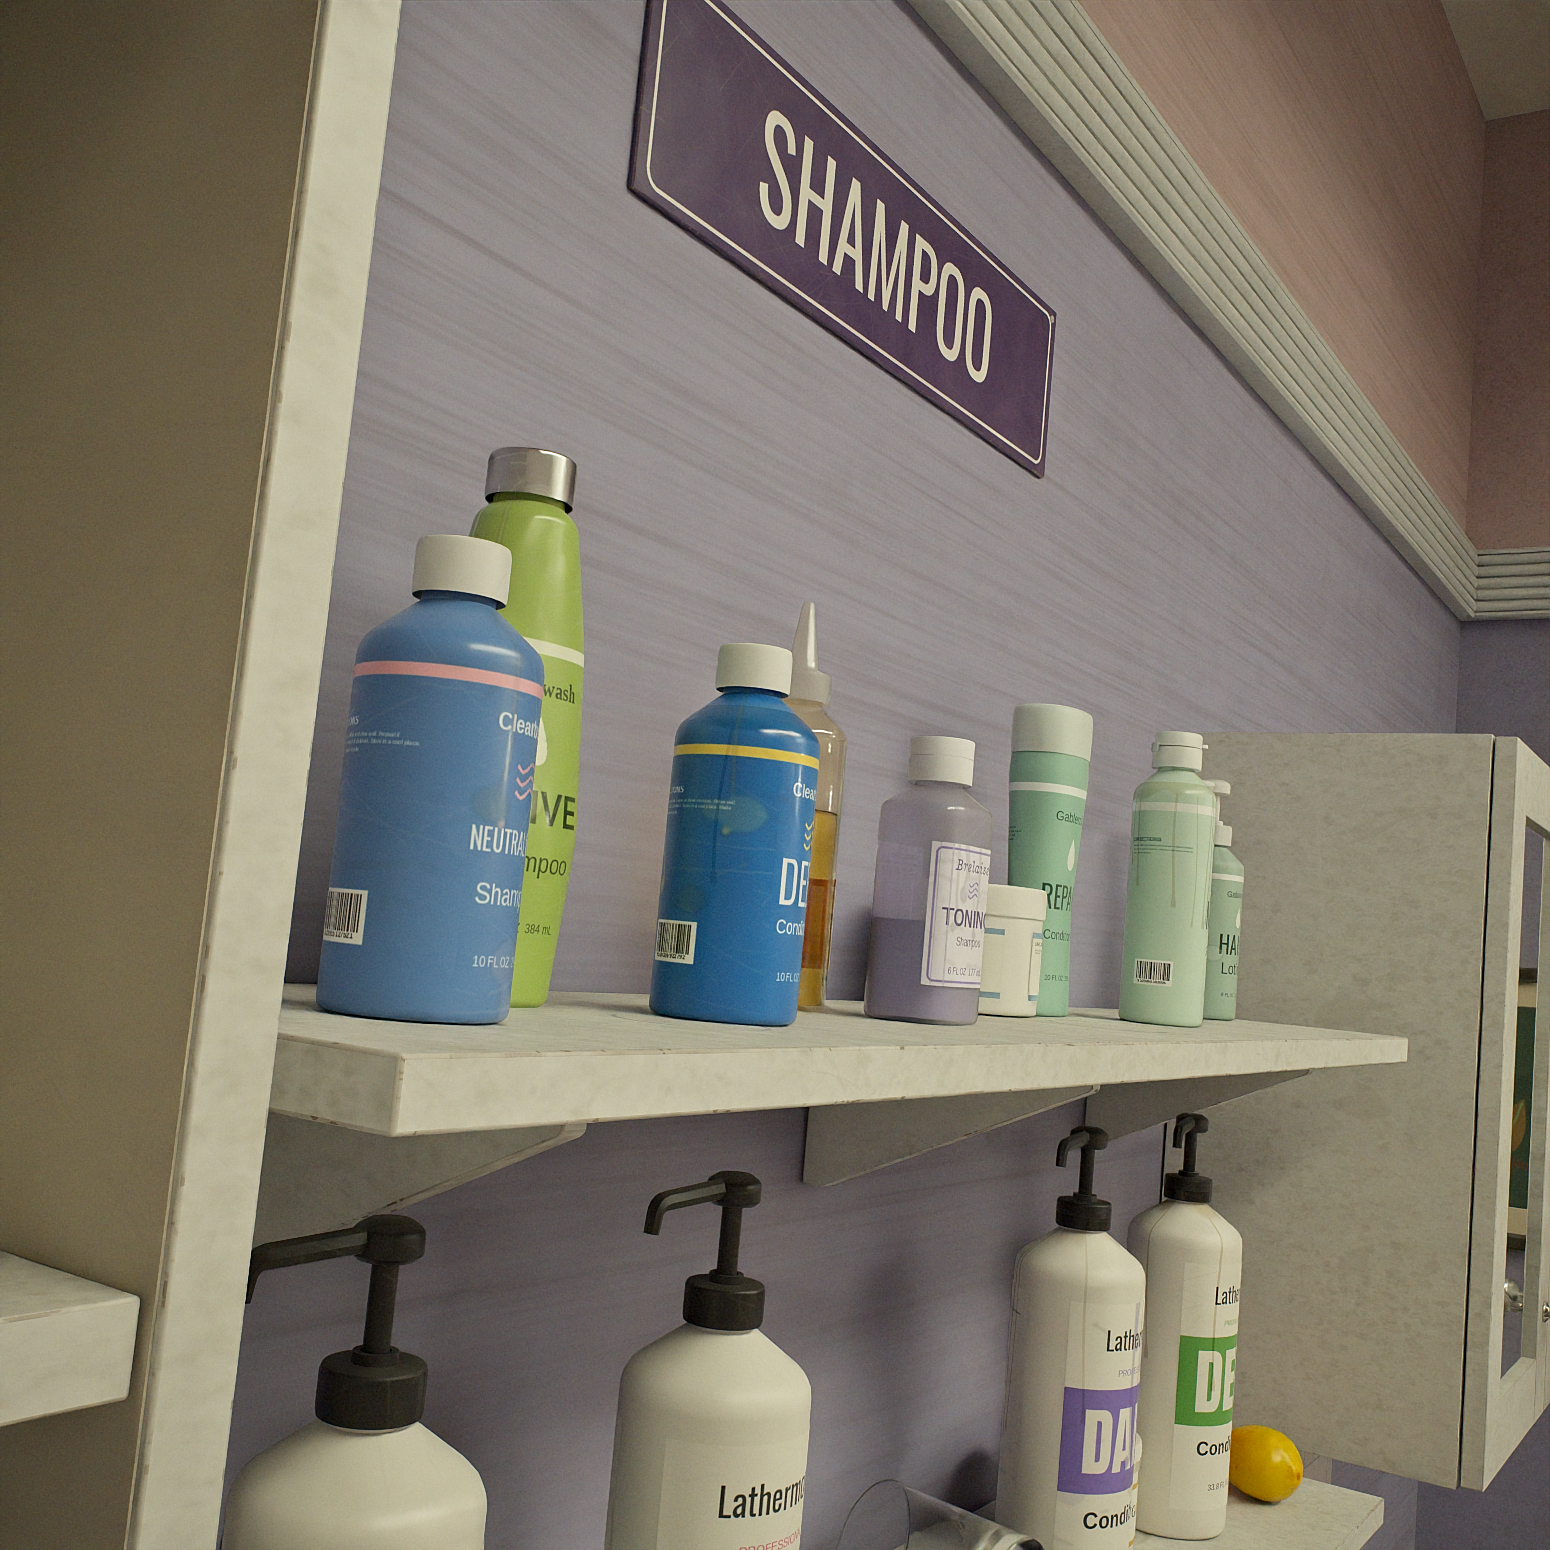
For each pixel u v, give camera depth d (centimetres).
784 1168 92.6
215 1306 28.7
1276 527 170.7
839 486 96.0
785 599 91.4
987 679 113.3
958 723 109.7
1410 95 218.1
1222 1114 142.9
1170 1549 109.7
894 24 100.3
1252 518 163.6
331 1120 38.7
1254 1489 120.2
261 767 29.3
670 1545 63.5
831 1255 97.2
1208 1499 112.1
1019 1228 119.9
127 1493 27.7
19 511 33.7
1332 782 141.4
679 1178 84.1
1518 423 254.4
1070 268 123.9
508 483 60.6
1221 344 152.2
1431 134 229.6
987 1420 116.0
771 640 90.3
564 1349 76.7
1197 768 106.9
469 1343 71.3
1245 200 159.4
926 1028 72.1
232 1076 28.9
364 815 48.2
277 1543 47.6
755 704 63.6
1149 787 106.3
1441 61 234.1
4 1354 25.8
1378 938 137.5
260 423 29.5
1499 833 133.5
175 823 29.4
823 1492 97.0
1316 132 180.1
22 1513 29.2
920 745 78.5
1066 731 101.3
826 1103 53.9
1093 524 128.8
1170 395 142.9
